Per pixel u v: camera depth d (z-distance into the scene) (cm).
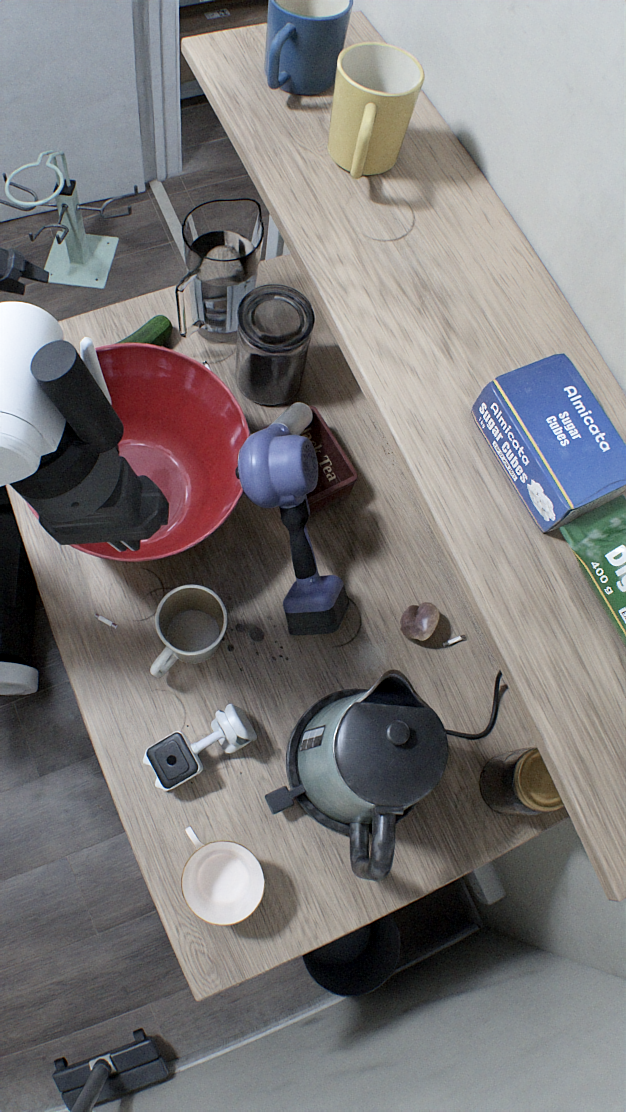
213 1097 125.3
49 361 49.2
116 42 173.6
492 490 59.1
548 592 57.0
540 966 126.4
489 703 99.9
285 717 95.9
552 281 67.1
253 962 85.8
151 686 94.9
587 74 52.6
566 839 108.2
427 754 74.5
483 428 59.8
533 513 58.1
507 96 62.5
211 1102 122.9
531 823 95.4
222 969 85.0
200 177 233.7
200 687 95.7
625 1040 85.3
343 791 75.7
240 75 71.1
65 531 68.0
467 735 97.5
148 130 210.9
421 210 67.8
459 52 65.8
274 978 162.8
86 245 213.1
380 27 75.9
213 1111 118.0
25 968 155.9
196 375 94.8
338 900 89.4
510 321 64.8
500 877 143.5
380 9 74.3
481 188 69.8
